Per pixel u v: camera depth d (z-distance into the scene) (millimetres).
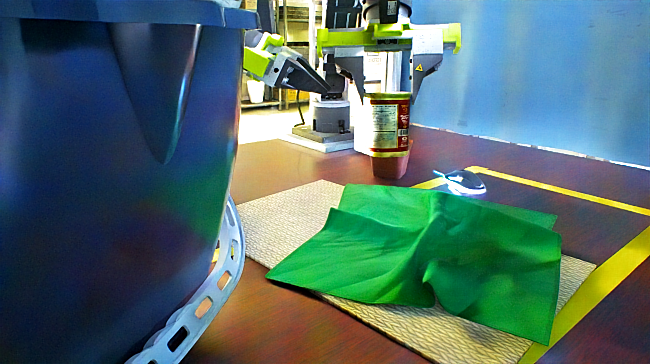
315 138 1002
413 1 1212
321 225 579
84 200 167
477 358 339
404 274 425
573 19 920
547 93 989
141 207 203
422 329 372
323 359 342
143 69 178
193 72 211
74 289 183
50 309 174
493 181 772
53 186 153
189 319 309
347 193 695
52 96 146
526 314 391
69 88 151
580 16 911
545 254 500
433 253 501
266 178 784
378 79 3545
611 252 516
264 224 581
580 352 351
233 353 348
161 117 195
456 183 748
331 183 746
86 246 177
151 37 173
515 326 375
